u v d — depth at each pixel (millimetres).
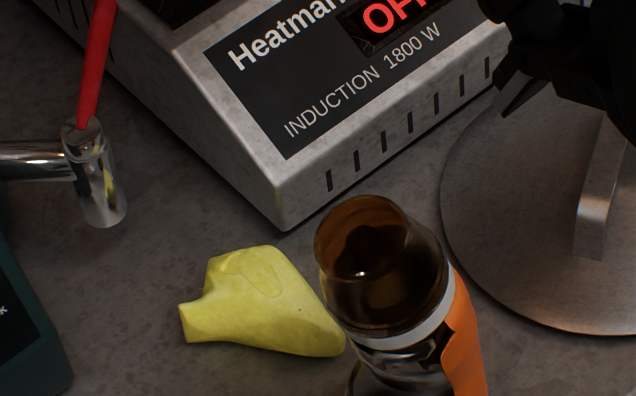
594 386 842
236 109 882
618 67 420
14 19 1054
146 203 947
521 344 863
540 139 928
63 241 935
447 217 910
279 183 875
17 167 832
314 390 857
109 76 1013
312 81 896
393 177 942
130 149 974
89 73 838
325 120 891
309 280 902
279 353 874
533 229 889
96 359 882
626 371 846
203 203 943
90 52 846
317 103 893
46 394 839
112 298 906
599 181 863
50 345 818
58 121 993
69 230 939
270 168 876
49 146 832
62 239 936
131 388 868
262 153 878
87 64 842
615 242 877
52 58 1028
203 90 882
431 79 913
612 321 856
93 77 837
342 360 867
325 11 910
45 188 961
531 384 847
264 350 876
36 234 940
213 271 874
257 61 893
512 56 507
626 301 860
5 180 839
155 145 974
